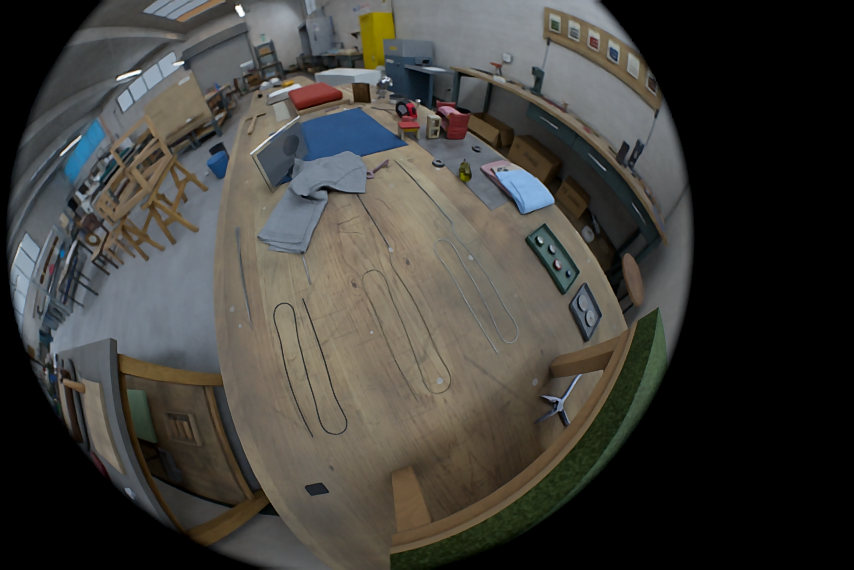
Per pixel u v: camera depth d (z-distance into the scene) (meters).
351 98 0.882
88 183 4.051
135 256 1.613
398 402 0.208
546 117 0.764
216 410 0.613
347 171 0.473
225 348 0.272
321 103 0.804
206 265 1.377
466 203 0.390
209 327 1.071
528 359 0.194
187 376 0.572
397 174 0.467
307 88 0.924
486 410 0.170
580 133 0.540
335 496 0.114
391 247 0.353
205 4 2.252
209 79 6.140
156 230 1.807
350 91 0.978
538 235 0.305
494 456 0.112
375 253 0.350
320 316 0.297
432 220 0.375
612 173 0.408
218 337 0.284
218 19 3.874
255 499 0.279
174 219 1.412
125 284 1.370
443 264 0.320
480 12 0.869
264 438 0.180
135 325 1.065
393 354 0.249
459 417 0.175
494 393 0.182
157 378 0.402
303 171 0.461
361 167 0.489
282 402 0.219
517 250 0.308
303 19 5.552
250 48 5.848
